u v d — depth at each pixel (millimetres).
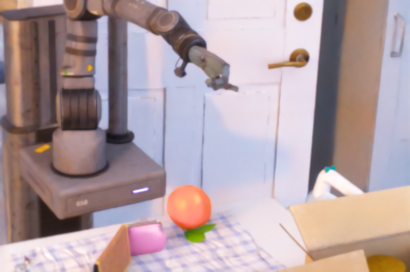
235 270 2187
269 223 2381
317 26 3202
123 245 2147
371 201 2122
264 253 2255
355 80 3371
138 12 2352
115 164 2640
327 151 3603
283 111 3295
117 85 2706
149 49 3105
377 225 2088
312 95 3296
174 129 3232
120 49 2667
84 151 2547
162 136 3245
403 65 3266
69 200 2508
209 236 2313
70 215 2528
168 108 3198
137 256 2222
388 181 3429
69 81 2523
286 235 2334
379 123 3305
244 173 3361
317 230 2045
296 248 2284
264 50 3194
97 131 2572
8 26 2596
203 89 3212
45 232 2851
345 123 3466
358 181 3443
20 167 2718
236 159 3333
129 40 3079
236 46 3167
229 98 3239
